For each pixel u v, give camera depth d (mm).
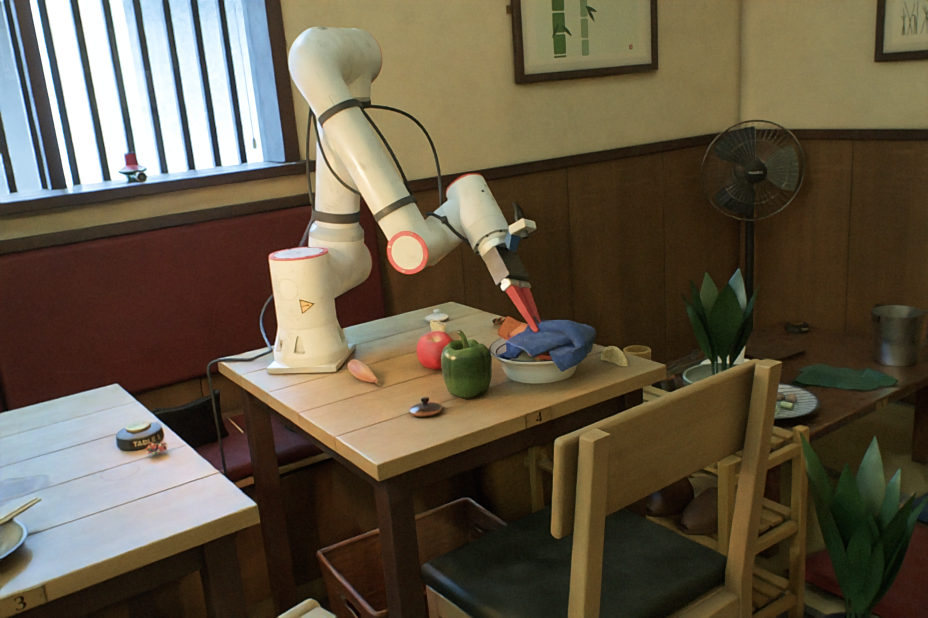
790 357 2585
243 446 2013
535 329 1503
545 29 2711
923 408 2522
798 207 3194
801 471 1801
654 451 1173
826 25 2952
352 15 2355
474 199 1592
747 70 3248
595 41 2833
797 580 1871
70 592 1030
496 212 1586
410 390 1534
